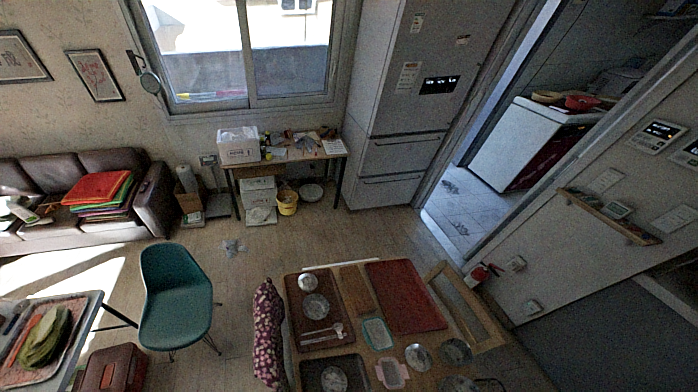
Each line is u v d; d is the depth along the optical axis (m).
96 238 2.222
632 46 2.381
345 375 0.951
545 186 1.514
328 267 1.318
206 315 1.433
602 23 2.176
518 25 1.453
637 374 1.151
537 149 2.370
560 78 2.522
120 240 2.291
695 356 0.982
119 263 2.259
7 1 1.528
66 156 2.121
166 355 1.689
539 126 2.329
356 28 1.919
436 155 2.244
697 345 0.974
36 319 1.128
